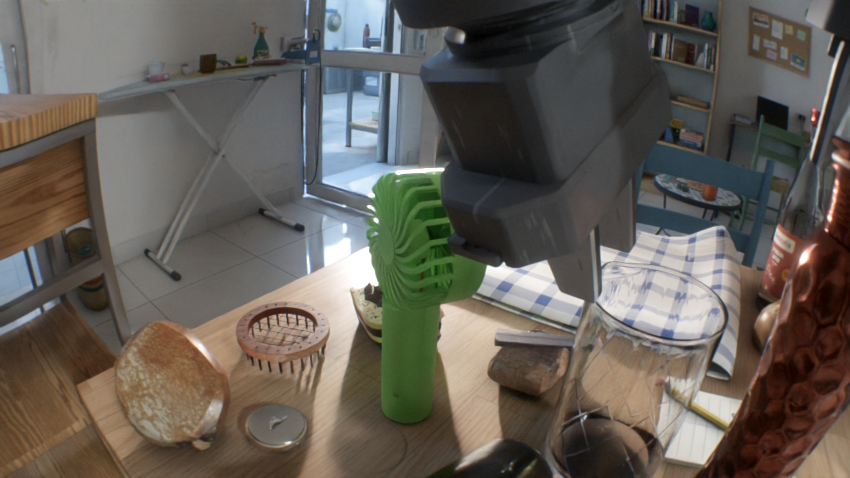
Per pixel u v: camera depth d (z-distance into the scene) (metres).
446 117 0.164
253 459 0.324
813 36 2.572
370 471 0.330
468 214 0.162
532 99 0.135
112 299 0.635
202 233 2.435
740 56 3.089
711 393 0.412
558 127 0.142
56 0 1.308
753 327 0.495
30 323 0.772
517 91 0.135
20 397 0.568
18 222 0.452
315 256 2.296
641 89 0.175
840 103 0.135
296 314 0.479
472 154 0.168
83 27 1.483
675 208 3.336
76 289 1.756
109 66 1.702
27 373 0.628
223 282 2.000
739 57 3.098
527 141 0.145
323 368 0.437
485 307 0.556
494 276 0.588
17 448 0.478
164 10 1.848
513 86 0.134
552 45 0.136
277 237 2.459
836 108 0.137
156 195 2.157
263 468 0.317
